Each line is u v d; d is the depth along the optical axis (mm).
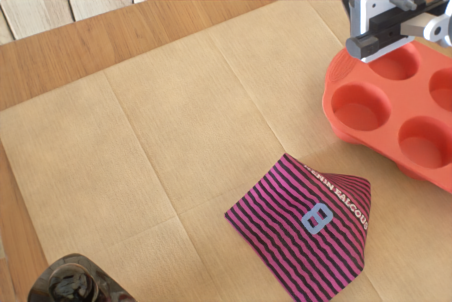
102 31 821
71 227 672
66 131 735
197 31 822
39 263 655
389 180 705
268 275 647
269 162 716
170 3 847
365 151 724
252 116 748
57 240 664
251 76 778
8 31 1128
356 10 365
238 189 698
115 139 730
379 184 702
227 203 689
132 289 638
